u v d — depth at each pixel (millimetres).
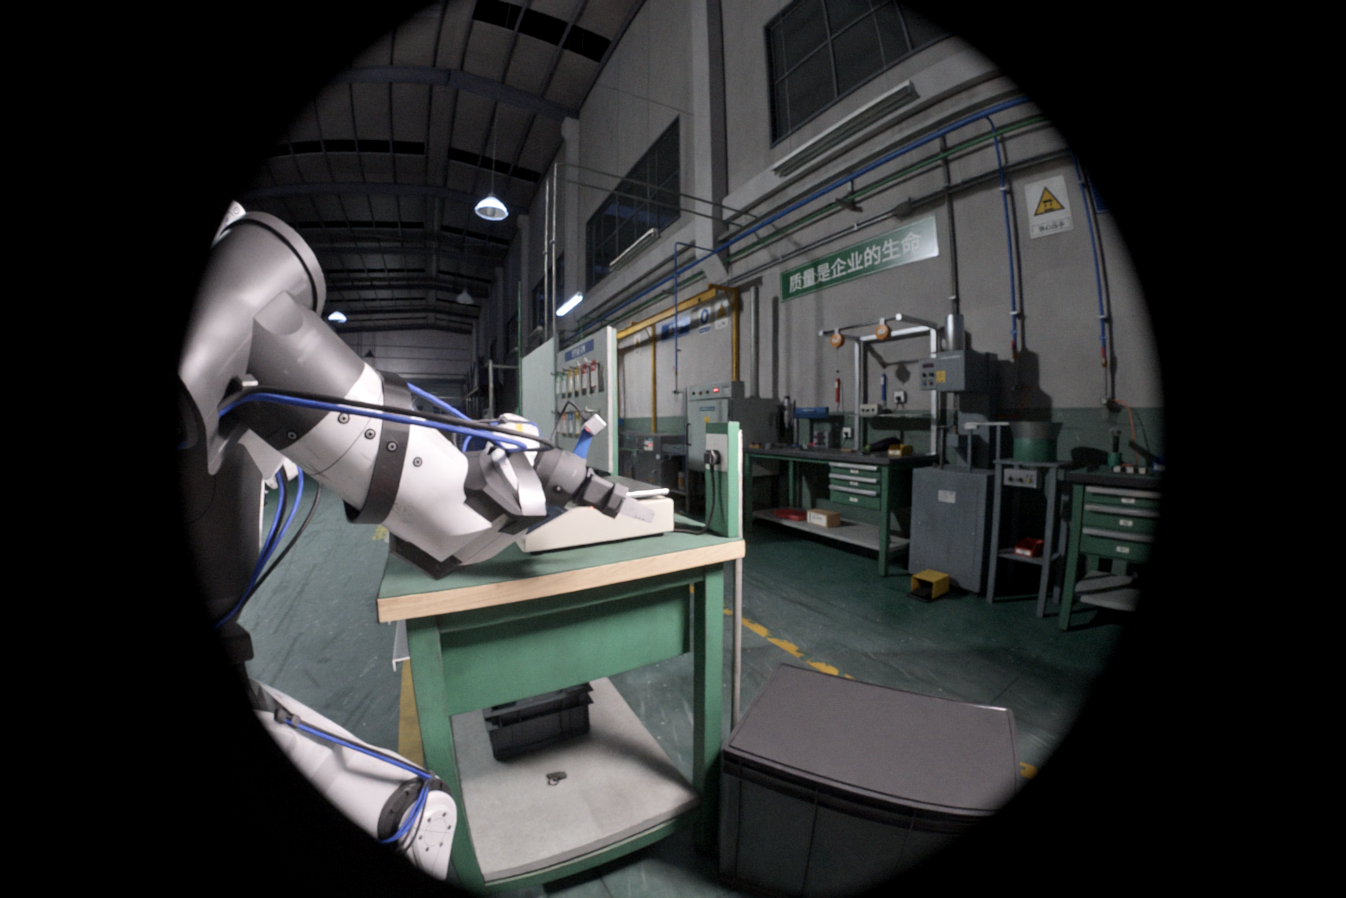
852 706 976
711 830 976
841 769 776
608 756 1102
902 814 669
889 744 833
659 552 853
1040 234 2529
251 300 221
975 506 2510
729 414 4374
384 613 608
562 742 1152
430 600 642
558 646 831
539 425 4121
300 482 415
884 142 3337
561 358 2032
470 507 365
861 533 3414
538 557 822
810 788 763
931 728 867
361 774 459
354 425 281
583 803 937
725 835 871
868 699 998
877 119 2594
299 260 258
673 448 5475
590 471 707
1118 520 1745
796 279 4536
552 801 938
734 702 995
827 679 1097
